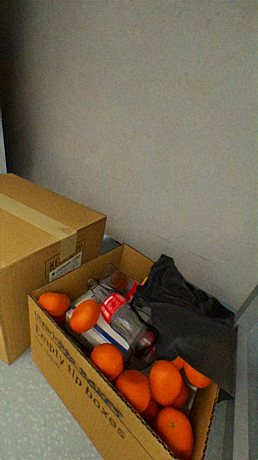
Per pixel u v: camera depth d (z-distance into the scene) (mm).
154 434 195
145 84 465
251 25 343
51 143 692
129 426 218
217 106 406
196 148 453
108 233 691
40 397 350
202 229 509
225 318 362
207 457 339
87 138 604
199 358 271
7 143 828
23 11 575
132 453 234
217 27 367
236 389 354
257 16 336
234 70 374
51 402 348
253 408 427
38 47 589
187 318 288
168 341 284
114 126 543
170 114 458
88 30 494
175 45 410
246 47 355
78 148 636
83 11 485
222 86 391
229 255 494
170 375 262
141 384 238
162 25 410
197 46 391
